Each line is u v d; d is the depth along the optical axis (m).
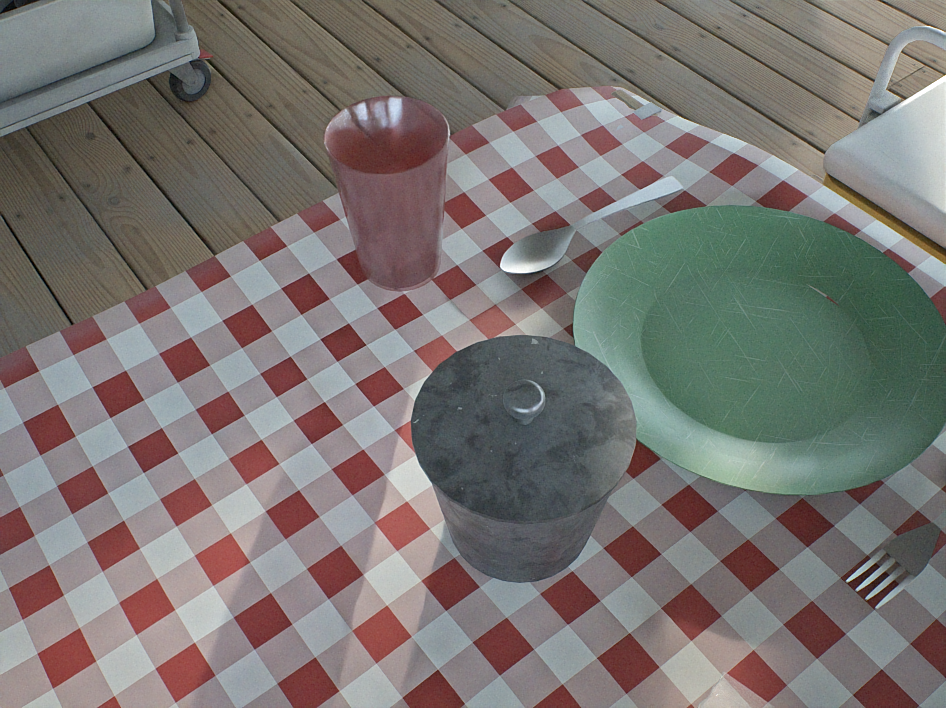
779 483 0.574
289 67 2.183
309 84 2.141
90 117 2.073
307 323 0.682
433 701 0.512
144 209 1.881
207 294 0.689
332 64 2.189
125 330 0.667
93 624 0.542
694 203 0.759
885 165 0.870
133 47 1.953
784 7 2.314
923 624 0.535
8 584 0.557
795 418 0.623
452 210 0.750
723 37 2.236
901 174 0.861
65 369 0.646
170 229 1.843
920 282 0.686
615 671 0.521
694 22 2.282
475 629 0.537
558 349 0.532
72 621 0.543
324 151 1.987
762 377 0.645
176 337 0.668
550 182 0.775
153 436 0.623
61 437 0.619
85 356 0.653
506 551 0.511
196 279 0.695
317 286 0.701
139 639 0.536
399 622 0.541
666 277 0.702
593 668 0.522
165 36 1.999
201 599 0.551
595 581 0.555
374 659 0.527
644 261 0.702
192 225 1.858
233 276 0.699
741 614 0.541
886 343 0.655
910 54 2.181
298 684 0.519
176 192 1.912
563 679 0.518
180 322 0.675
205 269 0.701
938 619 0.537
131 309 0.678
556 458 0.484
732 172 0.771
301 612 0.545
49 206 1.891
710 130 0.811
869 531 0.573
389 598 0.550
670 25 2.271
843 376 0.644
